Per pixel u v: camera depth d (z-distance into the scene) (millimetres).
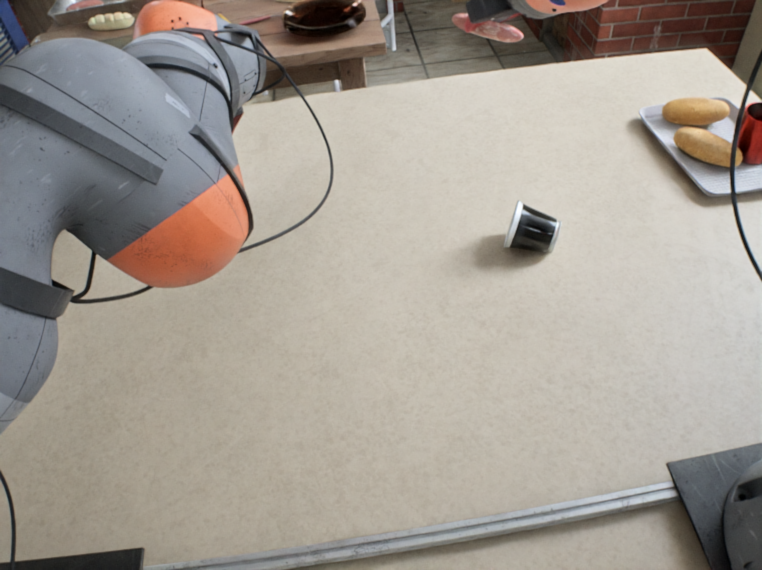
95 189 382
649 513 681
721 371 798
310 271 987
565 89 1299
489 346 859
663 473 711
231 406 826
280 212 1093
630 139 1161
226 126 549
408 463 750
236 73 648
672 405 771
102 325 945
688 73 1315
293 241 1038
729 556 610
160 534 711
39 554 701
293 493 735
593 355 834
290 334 903
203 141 429
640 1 2125
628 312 879
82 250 1070
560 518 668
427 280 953
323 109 1316
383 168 1155
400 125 1249
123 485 757
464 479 730
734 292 887
